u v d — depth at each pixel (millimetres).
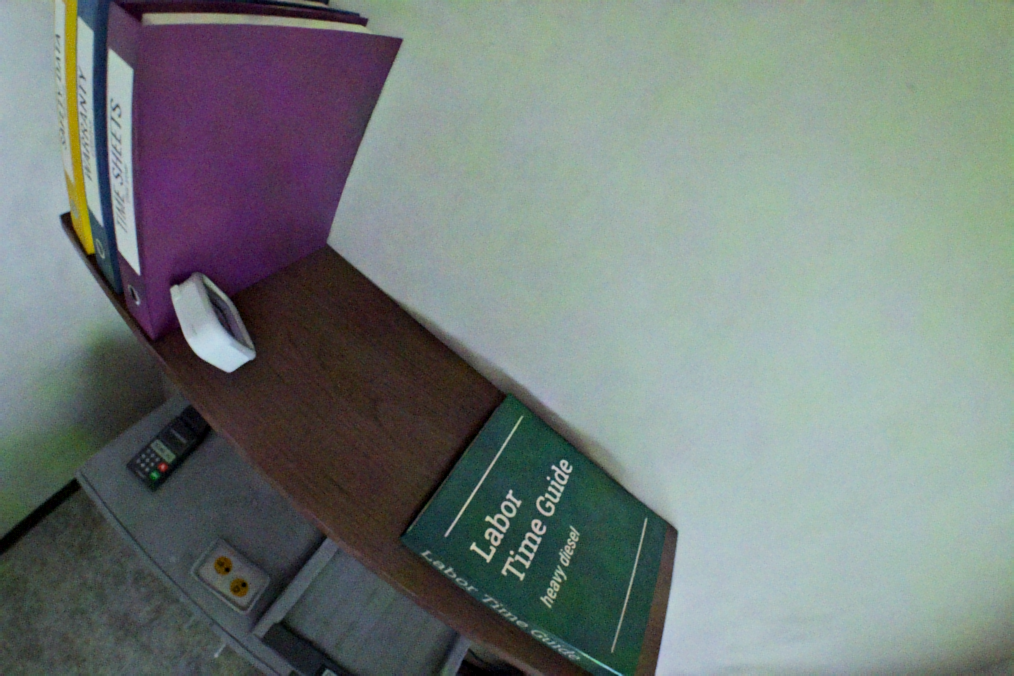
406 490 382
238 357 335
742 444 432
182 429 815
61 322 717
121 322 929
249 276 413
